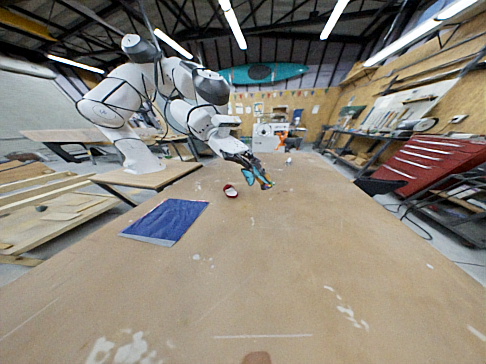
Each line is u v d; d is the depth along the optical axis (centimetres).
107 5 259.1
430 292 18.7
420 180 121.7
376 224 31.1
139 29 322.8
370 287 19.3
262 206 38.5
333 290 19.1
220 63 389.1
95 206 118.0
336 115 402.9
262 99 438.3
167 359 13.6
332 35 308.1
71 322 16.3
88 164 292.8
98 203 121.7
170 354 13.9
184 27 335.2
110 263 23.2
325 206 38.1
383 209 36.4
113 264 23.0
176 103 31.6
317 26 288.5
